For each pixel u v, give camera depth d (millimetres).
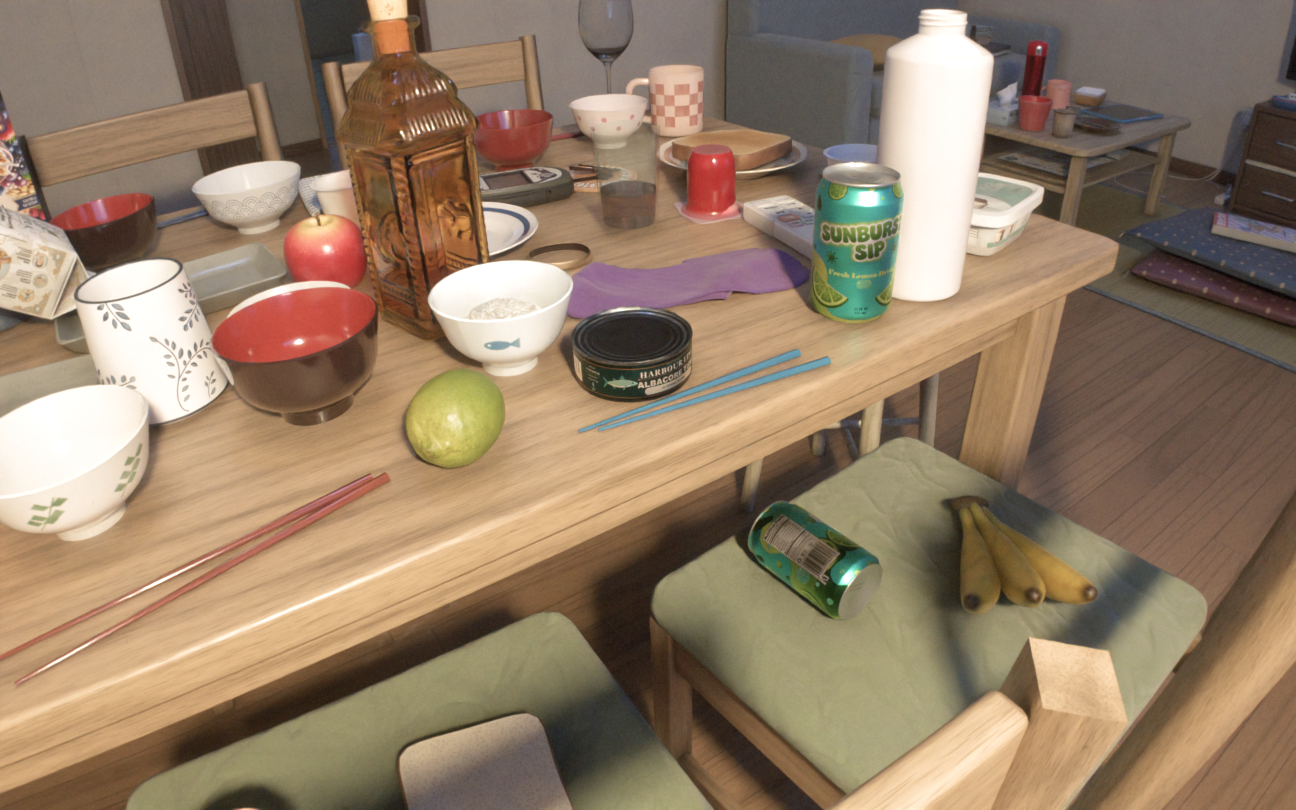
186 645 370
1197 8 2947
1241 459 1537
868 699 632
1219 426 1642
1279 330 1994
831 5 3364
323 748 608
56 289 643
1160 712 358
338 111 1369
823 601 684
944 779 202
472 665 680
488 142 977
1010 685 241
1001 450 860
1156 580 717
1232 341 1952
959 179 604
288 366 480
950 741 212
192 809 557
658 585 760
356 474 487
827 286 622
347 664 1213
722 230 819
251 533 434
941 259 637
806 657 673
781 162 982
